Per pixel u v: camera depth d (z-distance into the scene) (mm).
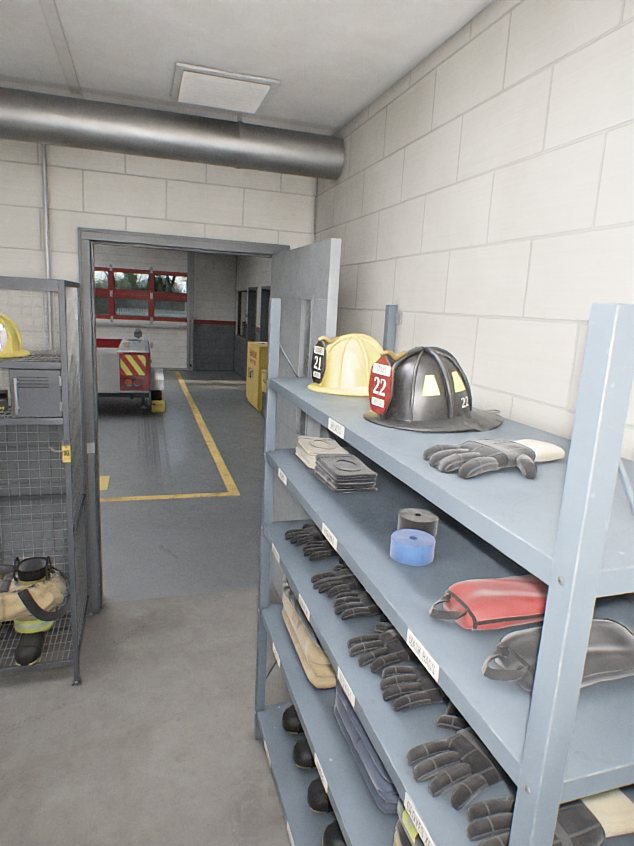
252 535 4469
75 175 2767
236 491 5478
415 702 1204
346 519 1479
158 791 2096
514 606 994
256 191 3041
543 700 652
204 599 3472
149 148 2486
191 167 2918
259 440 7563
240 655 2941
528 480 945
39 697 2547
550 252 1350
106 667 2782
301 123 2712
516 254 1473
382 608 1100
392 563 1236
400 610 1044
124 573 3739
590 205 1227
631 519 784
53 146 2713
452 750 1071
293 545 2010
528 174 1423
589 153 1228
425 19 1675
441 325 1847
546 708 647
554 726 644
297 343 2657
